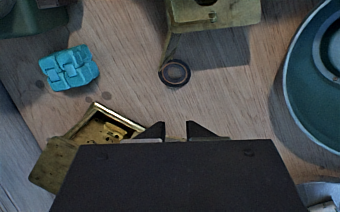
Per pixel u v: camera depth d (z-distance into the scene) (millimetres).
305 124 285
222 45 366
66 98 426
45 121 446
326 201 411
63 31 390
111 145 214
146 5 362
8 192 402
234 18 255
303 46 326
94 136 378
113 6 368
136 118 421
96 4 370
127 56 389
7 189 402
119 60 393
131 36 379
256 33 355
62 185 180
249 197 166
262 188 171
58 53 365
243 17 253
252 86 379
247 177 180
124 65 394
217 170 186
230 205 161
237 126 403
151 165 193
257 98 384
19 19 312
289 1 337
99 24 379
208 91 391
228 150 204
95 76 390
